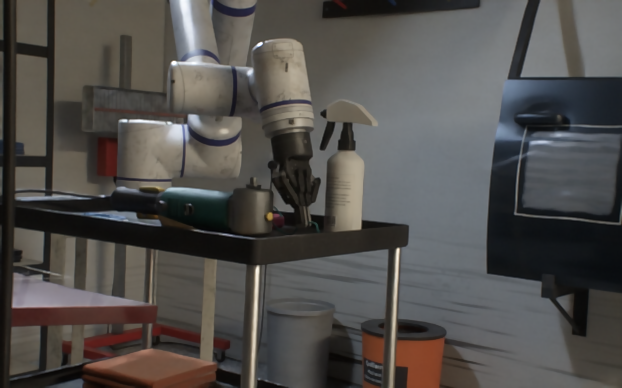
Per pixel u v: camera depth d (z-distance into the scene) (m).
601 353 3.073
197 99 1.642
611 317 3.048
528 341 3.236
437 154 3.448
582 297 3.101
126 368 1.802
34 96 3.833
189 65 1.651
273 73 1.557
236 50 2.256
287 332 3.512
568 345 3.144
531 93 2.920
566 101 2.843
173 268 4.413
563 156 2.813
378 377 3.208
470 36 3.347
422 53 3.478
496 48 3.282
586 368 3.107
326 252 1.409
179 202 1.637
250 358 1.298
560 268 2.830
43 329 3.471
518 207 2.900
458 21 3.377
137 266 4.378
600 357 3.076
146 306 1.027
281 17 3.925
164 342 4.353
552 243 2.834
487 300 3.332
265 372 3.886
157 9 4.350
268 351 3.608
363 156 3.668
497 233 2.951
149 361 1.862
